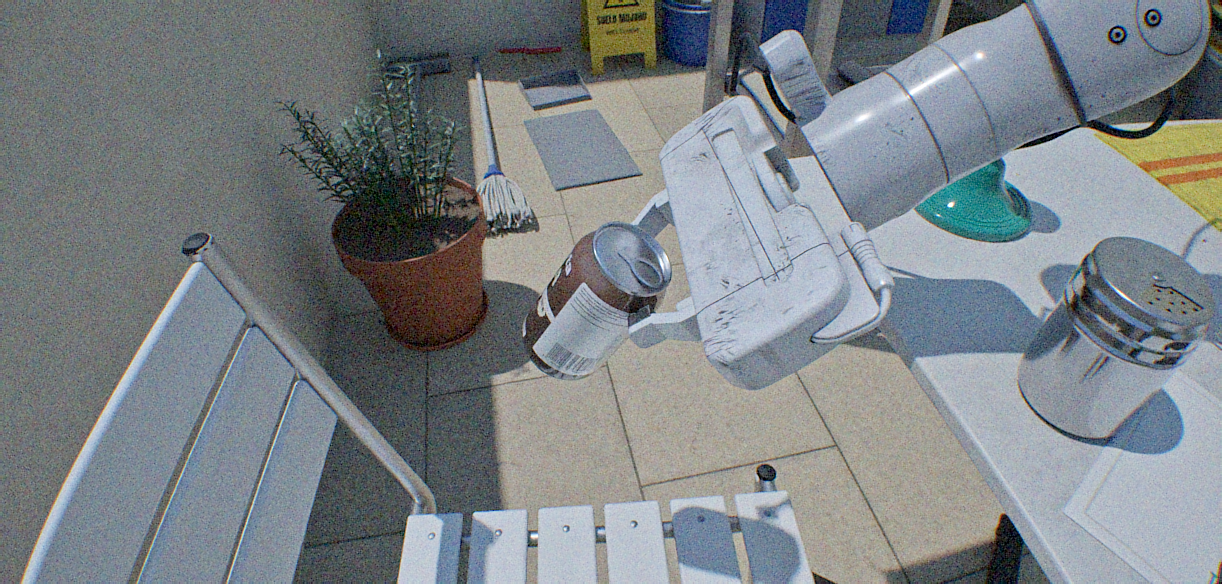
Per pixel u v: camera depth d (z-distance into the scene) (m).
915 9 2.424
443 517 0.596
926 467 1.091
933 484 1.064
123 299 0.638
